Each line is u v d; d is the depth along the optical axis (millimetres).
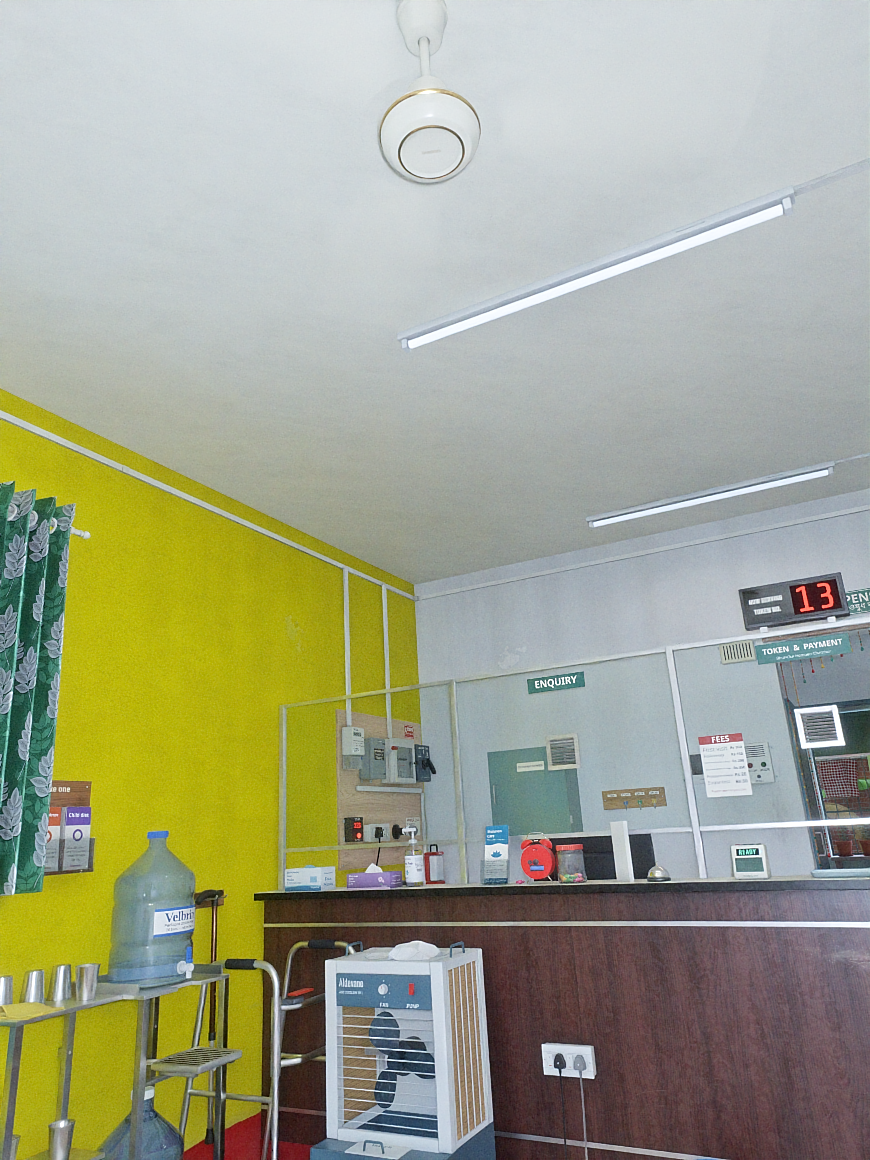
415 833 4508
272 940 3468
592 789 4512
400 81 1809
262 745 3748
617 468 3814
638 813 4367
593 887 2836
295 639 4126
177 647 3395
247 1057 3314
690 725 4352
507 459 3655
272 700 3873
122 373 2837
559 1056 2761
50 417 3053
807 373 3094
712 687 4347
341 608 4559
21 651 2619
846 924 2525
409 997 2676
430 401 3130
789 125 1987
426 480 3823
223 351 2742
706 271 2487
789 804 4043
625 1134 2671
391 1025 2779
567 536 4666
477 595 5152
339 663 4436
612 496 4135
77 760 2871
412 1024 2960
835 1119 2427
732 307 2668
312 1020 3290
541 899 2979
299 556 4296
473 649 5071
